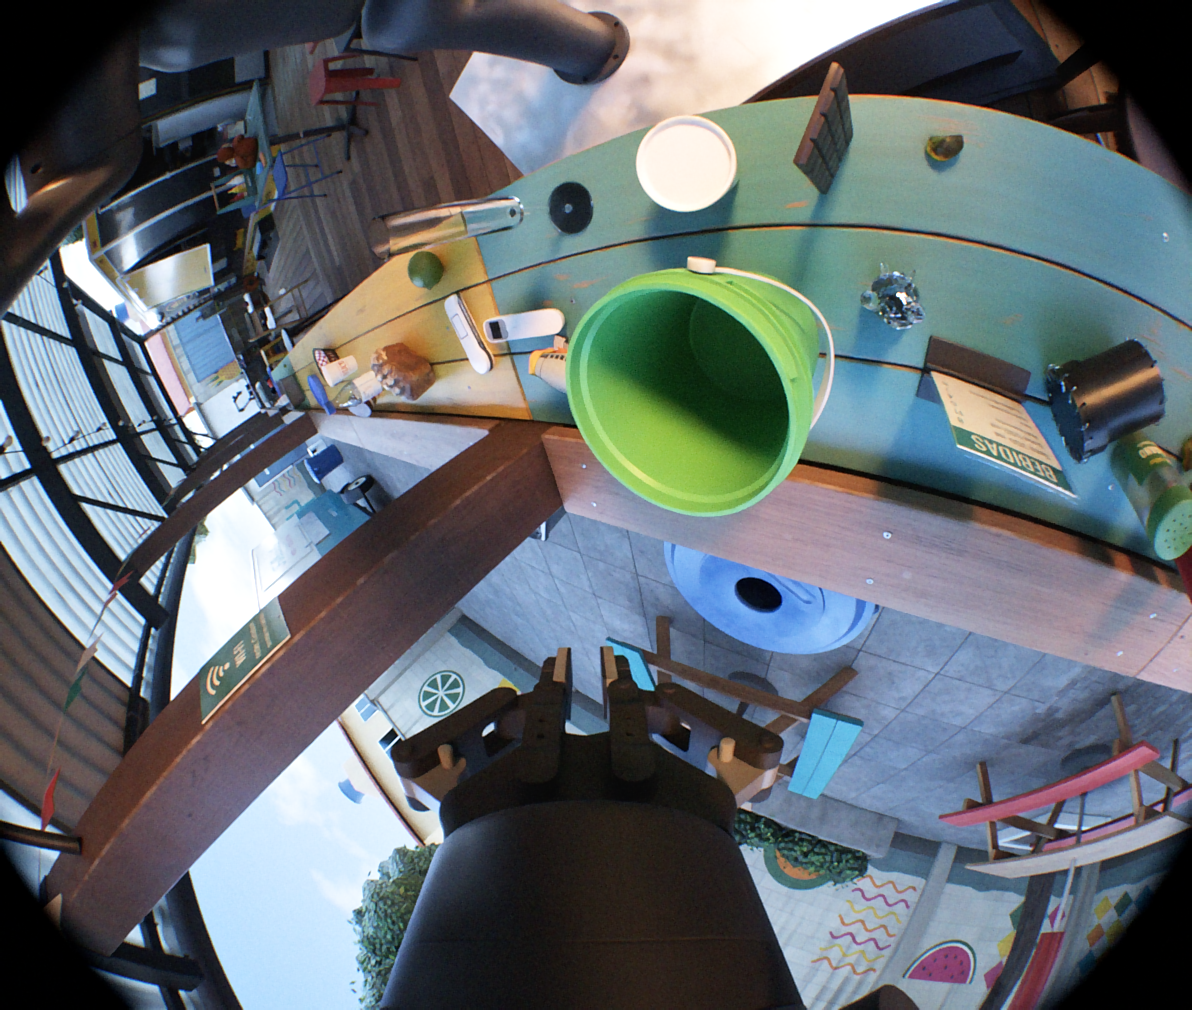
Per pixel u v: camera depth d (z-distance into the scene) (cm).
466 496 51.2
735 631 103.3
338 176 175.4
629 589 276.1
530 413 66.0
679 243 32.7
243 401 800.2
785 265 28.1
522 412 66.5
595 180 32.2
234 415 787.0
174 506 222.4
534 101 33.9
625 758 9.1
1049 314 13.2
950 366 22.9
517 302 50.7
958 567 28.1
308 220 235.5
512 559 384.0
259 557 498.4
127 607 105.7
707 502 28.3
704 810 7.6
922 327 23.1
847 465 36.4
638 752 9.3
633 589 272.6
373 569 42.0
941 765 167.3
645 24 19.5
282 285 376.5
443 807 7.8
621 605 299.6
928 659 139.4
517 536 60.7
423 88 101.3
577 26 18.2
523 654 656.2
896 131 13.3
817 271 26.6
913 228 18.4
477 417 80.3
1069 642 19.1
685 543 53.8
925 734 165.0
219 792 23.9
